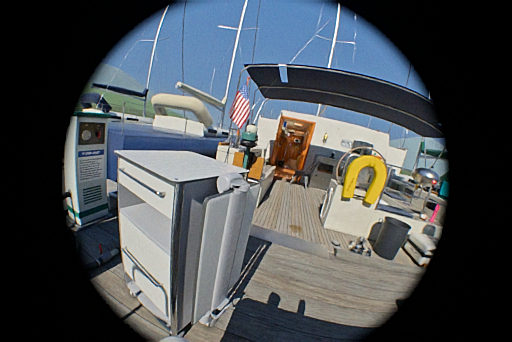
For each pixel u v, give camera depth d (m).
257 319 0.948
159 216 0.755
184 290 0.663
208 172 0.640
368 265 1.685
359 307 1.128
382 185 2.034
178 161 0.712
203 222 0.492
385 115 3.177
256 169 2.291
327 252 1.808
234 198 0.582
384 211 2.272
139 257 0.691
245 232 0.787
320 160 4.594
